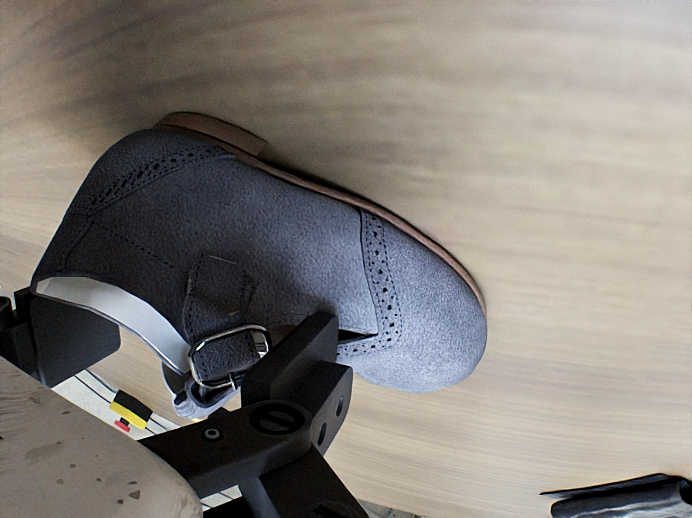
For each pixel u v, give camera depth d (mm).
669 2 54
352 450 396
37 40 124
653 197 88
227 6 94
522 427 217
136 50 115
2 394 51
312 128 117
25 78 145
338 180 128
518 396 190
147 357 439
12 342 99
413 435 290
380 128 108
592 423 186
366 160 118
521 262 124
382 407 264
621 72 70
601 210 98
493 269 132
